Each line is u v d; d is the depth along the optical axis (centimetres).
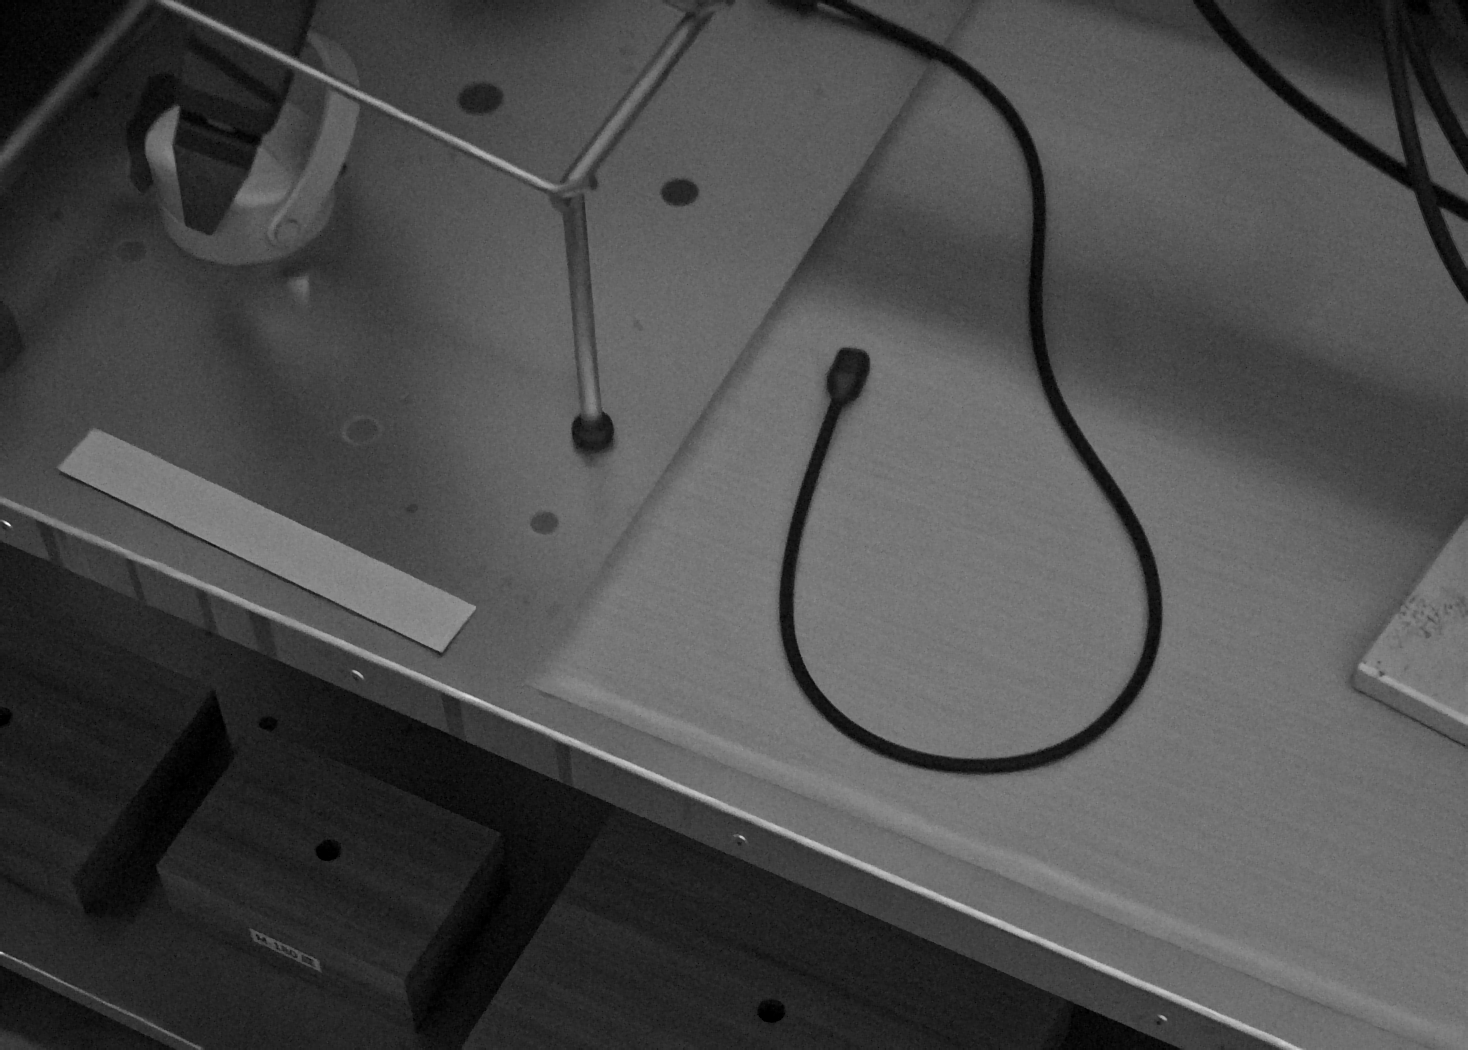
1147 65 113.1
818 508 101.7
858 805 94.9
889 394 104.5
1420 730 95.6
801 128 112.0
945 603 99.2
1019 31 114.4
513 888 169.2
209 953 167.7
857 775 95.5
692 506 102.0
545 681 98.2
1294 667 97.2
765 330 106.4
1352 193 108.9
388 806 165.1
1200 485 101.6
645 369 105.6
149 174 112.0
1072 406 103.8
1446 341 104.7
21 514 103.5
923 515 101.4
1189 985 90.8
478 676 98.4
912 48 114.2
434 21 116.2
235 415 105.2
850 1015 155.9
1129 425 103.2
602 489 102.6
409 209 110.5
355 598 100.3
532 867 170.0
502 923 168.0
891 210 109.4
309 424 104.9
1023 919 92.3
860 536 101.0
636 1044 155.5
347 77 106.9
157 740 170.7
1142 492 101.5
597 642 99.0
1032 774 95.3
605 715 97.3
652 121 112.6
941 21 114.9
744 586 100.0
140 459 104.1
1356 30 113.7
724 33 115.1
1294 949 91.3
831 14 115.4
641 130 112.3
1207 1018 90.3
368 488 103.1
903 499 101.8
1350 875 92.7
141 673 173.4
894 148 111.2
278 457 104.1
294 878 162.7
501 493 102.7
